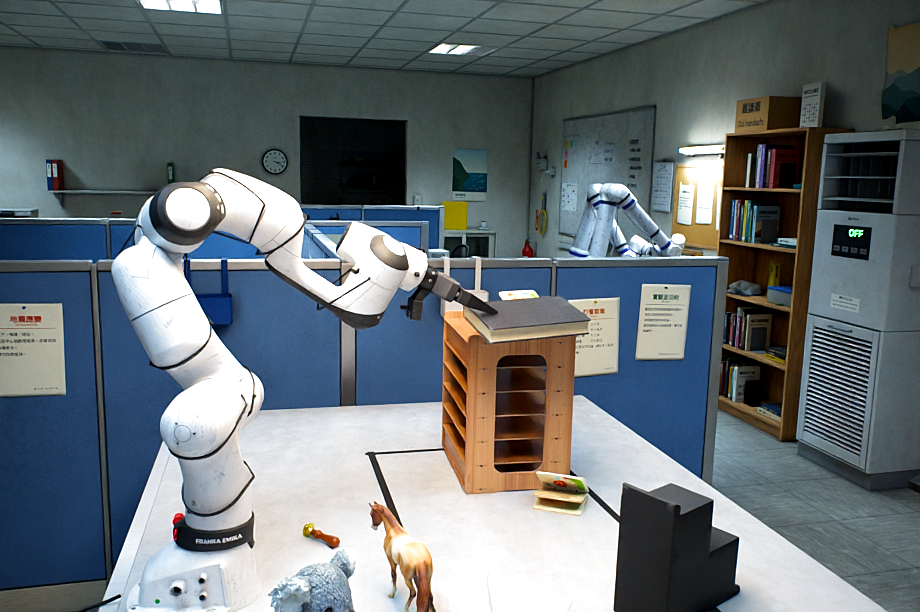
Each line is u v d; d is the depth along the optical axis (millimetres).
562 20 5969
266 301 2680
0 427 2526
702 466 3249
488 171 9397
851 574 3104
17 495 2572
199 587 1337
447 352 2140
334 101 8806
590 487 1929
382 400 2843
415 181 9187
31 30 6987
